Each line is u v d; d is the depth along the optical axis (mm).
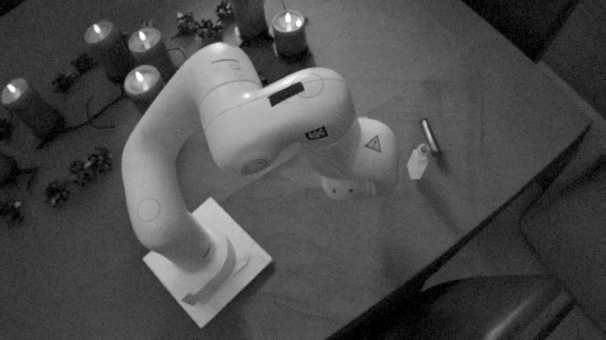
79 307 732
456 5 1041
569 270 1274
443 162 831
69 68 1025
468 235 826
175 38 1040
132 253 779
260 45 1006
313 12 1051
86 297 741
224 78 420
